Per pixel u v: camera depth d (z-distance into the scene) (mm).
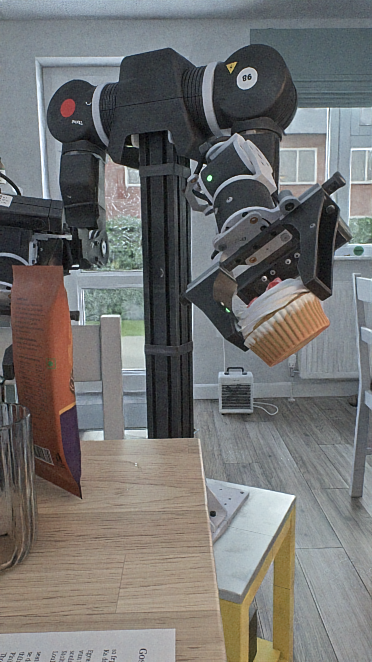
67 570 334
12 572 332
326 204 400
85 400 3273
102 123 797
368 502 1904
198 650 265
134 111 758
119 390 700
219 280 442
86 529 383
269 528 868
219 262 451
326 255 389
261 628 1277
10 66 2938
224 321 405
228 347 3237
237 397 2918
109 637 275
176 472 480
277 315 354
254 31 2863
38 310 404
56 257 706
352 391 3289
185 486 451
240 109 693
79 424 2800
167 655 262
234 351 3242
